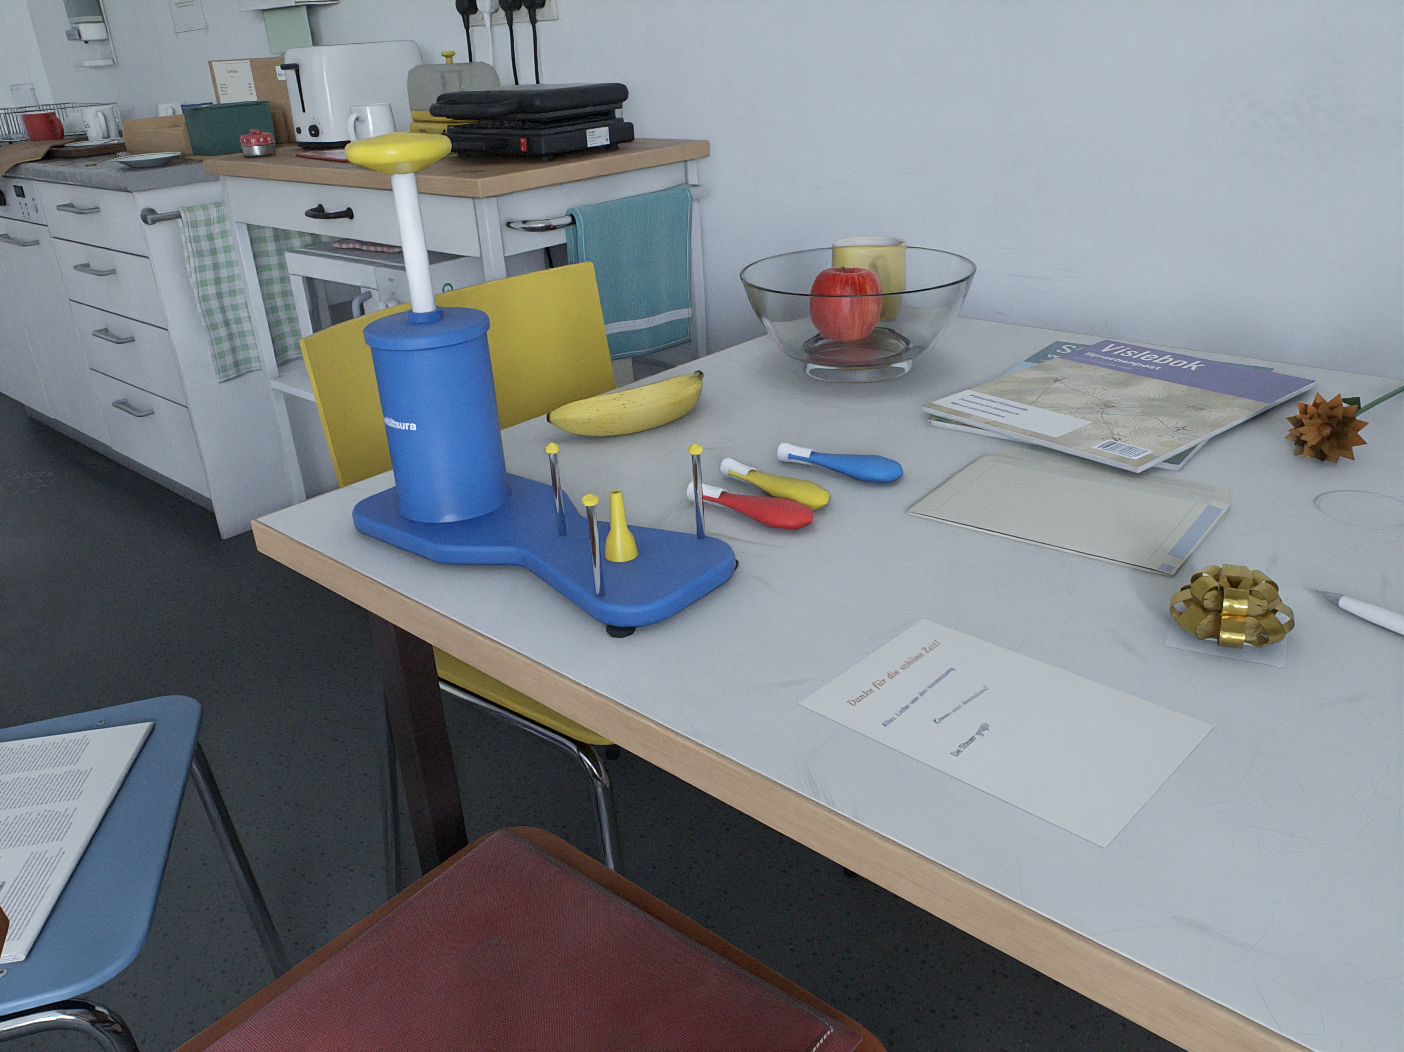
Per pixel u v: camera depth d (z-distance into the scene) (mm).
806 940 1397
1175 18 1389
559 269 1403
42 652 2193
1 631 2284
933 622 648
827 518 791
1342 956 409
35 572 2540
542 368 1425
